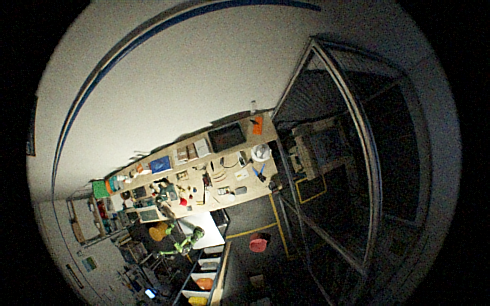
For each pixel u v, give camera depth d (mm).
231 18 202
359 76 570
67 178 335
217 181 1493
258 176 1481
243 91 636
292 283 2158
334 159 1581
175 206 1486
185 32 203
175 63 300
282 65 477
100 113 269
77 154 307
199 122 836
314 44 294
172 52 252
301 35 291
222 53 336
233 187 1493
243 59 394
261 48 352
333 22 196
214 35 250
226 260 1661
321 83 671
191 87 459
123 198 1422
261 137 971
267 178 1493
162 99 445
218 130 980
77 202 915
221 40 277
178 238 2317
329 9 141
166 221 2349
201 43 265
